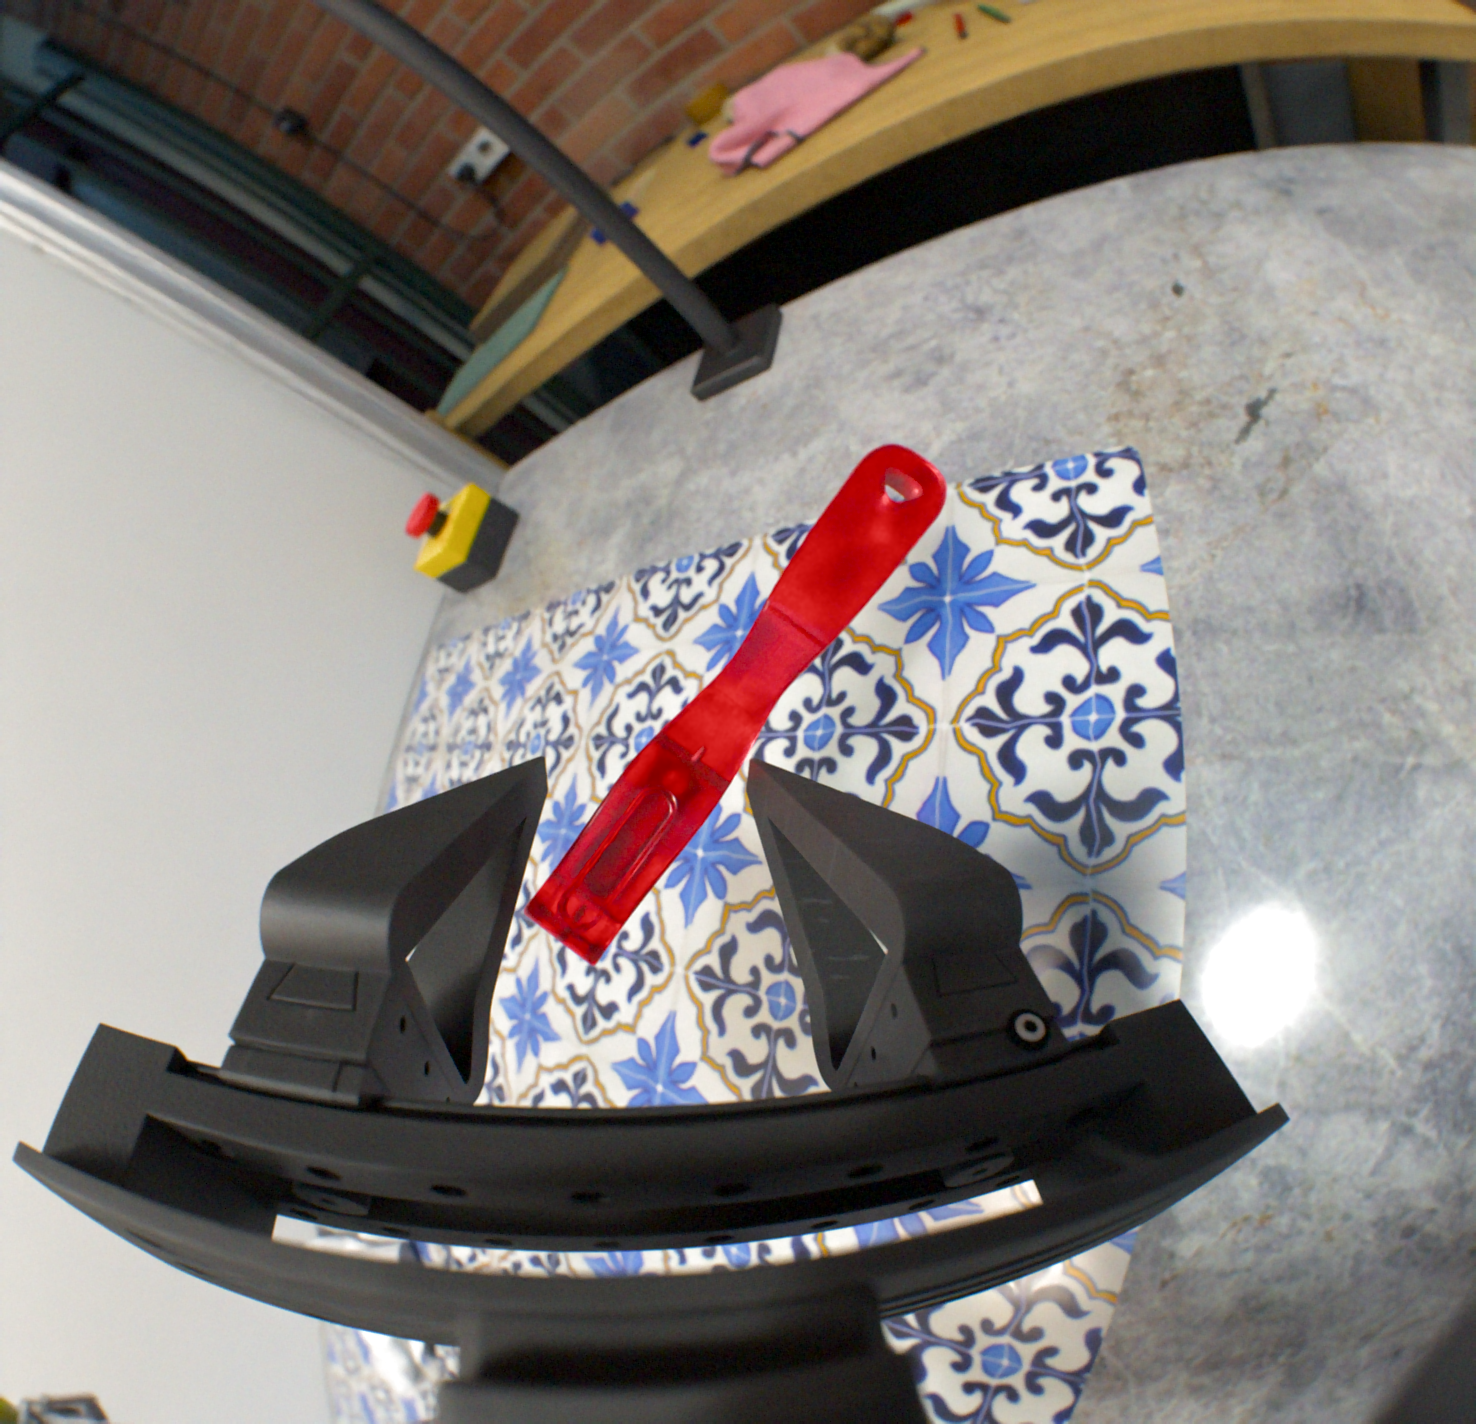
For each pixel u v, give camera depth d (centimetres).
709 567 29.3
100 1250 17.7
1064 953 14.3
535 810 12.9
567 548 40.3
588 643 33.6
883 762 19.8
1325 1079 9.0
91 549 28.6
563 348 63.7
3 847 21.8
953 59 34.6
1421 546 10.7
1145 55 23.1
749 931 20.7
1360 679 11.4
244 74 54.2
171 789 34.0
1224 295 16.6
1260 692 13.2
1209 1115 5.3
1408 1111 7.1
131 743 31.5
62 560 26.6
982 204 90.5
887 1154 5.2
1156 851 13.7
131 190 70.9
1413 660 10.4
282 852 40.9
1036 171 80.7
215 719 37.3
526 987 27.0
